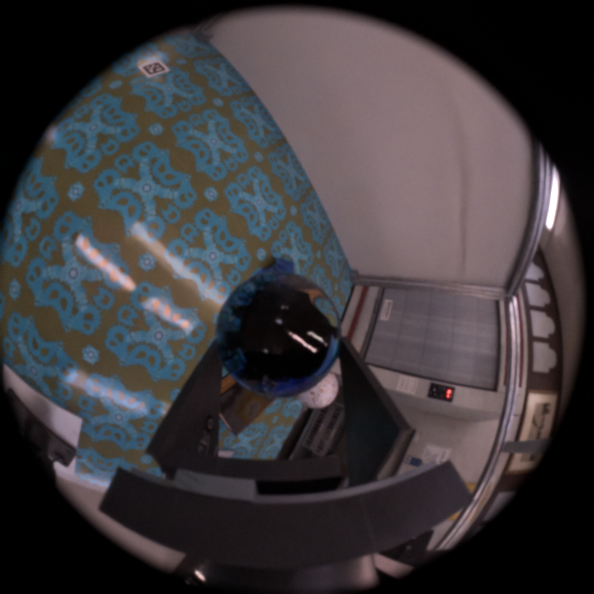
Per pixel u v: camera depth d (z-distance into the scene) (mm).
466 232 435
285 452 1990
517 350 337
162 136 232
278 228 510
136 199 237
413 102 226
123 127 165
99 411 203
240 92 318
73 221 158
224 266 400
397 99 241
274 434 601
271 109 395
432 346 1284
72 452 118
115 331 240
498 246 380
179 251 319
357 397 81
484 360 961
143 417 273
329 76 253
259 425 536
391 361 1411
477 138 195
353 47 147
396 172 425
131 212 236
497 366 862
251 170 410
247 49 201
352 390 88
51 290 143
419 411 1754
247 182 409
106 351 227
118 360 244
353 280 919
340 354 112
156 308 298
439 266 613
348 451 82
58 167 95
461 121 190
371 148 400
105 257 216
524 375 624
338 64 211
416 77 157
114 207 210
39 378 110
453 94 138
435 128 254
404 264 711
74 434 142
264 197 456
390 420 52
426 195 431
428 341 1325
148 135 211
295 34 141
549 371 713
